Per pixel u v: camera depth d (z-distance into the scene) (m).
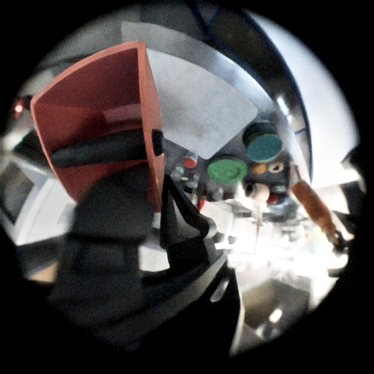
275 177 0.293
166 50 0.094
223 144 0.270
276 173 0.274
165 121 0.266
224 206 0.776
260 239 0.943
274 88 0.348
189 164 0.371
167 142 0.374
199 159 0.405
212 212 0.780
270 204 0.363
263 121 0.157
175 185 0.085
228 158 0.312
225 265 0.055
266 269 0.830
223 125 0.213
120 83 0.053
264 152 0.180
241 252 0.547
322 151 0.136
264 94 0.111
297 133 0.407
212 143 0.285
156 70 0.130
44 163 0.156
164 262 0.504
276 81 0.301
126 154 0.059
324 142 0.114
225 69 0.104
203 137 0.277
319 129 0.105
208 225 0.051
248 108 0.147
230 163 0.326
